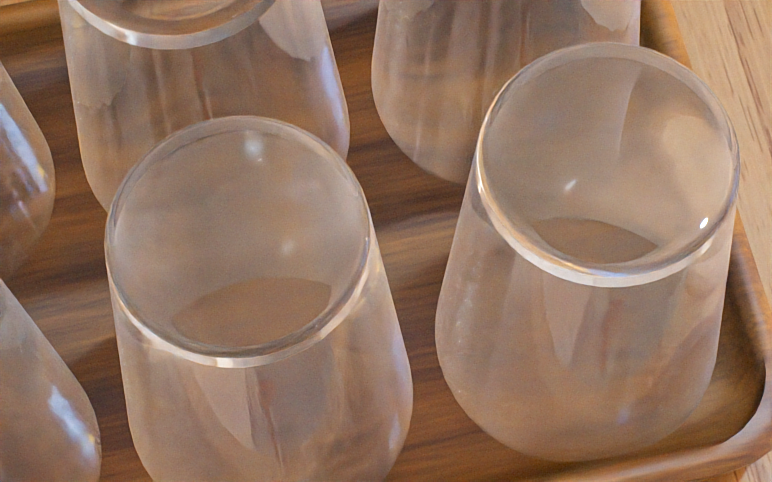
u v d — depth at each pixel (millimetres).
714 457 460
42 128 508
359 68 514
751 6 529
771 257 500
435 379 480
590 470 461
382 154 504
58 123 509
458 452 472
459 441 473
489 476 468
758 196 507
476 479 468
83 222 498
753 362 472
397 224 496
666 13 508
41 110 511
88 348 484
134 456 473
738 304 477
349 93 511
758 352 472
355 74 514
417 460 471
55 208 499
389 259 493
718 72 522
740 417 470
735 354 477
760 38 525
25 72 515
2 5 533
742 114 516
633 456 466
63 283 491
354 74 514
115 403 478
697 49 524
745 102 518
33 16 511
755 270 481
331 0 521
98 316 487
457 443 473
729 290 480
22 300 489
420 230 496
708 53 524
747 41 525
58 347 484
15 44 514
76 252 494
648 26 509
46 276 492
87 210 499
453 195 499
